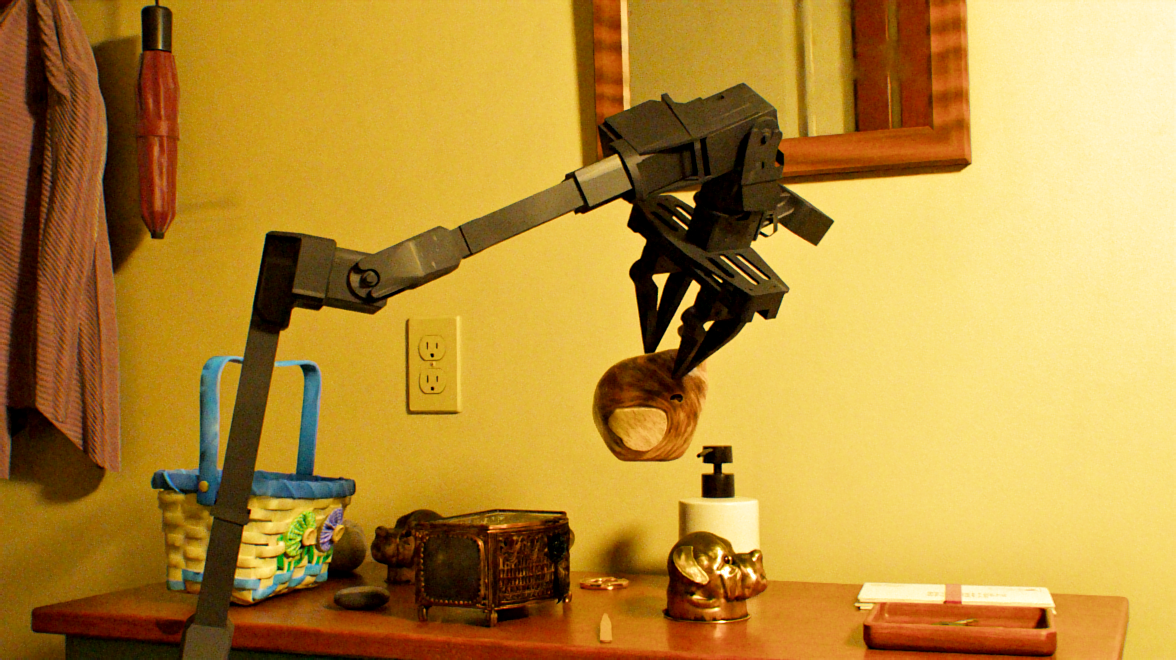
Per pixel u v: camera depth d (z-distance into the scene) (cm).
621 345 151.2
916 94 138.0
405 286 88.2
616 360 151.4
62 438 182.9
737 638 108.4
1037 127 134.4
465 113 160.0
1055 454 132.7
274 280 89.0
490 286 157.9
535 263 155.7
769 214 105.5
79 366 173.1
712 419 146.7
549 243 155.1
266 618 120.7
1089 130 132.4
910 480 138.2
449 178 160.6
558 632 112.0
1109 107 131.8
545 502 154.3
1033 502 133.4
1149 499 129.3
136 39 180.0
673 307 109.8
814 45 142.1
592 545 151.8
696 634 110.3
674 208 108.1
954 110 135.5
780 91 143.6
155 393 176.9
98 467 176.6
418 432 161.1
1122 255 130.9
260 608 126.3
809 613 119.7
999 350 135.1
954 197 137.3
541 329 155.2
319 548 134.8
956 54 135.3
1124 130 131.2
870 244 140.6
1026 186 134.6
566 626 114.8
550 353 154.6
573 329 153.6
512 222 93.0
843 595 129.6
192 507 127.3
